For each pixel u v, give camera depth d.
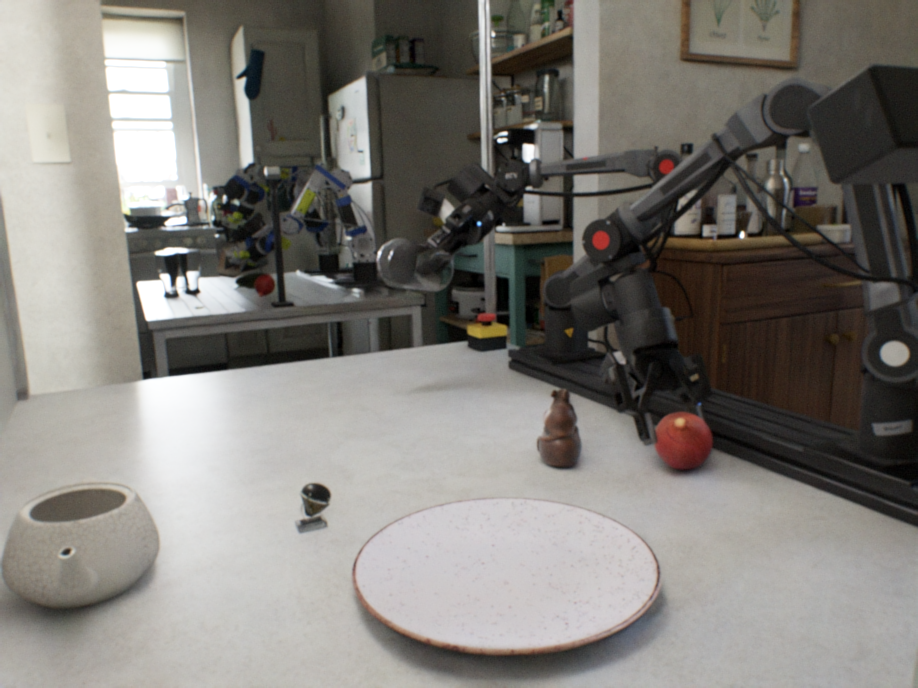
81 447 1.047
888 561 0.662
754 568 0.658
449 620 0.574
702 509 0.785
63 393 1.362
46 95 1.409
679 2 1.999
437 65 4.311
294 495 0.854
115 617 0.607
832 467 0.806
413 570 0.654
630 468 0.909
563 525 0.725
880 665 0.517
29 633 0.586
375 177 3.513
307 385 1.372
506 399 1.239
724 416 0.979
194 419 1.172
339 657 0.546
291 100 4.428
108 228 1.494
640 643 0.553
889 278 0.745
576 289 0.988
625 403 0.885
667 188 0.886
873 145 0.212
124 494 0.674
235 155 4.917
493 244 1.724
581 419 1.115
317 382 1.393
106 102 1.455
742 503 0.797
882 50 2.369
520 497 0.831
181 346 4.363
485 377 1.396
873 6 2.318
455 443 1.022
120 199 1.495
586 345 1.396
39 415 1.218
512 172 1.312
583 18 1.962
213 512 0.812
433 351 1.650
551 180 2.821
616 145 1.989
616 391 0.900
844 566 0.656
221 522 0.786
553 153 2.805
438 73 4.322
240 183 2.644
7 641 0.575
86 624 0.597
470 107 3.658
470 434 1.059
